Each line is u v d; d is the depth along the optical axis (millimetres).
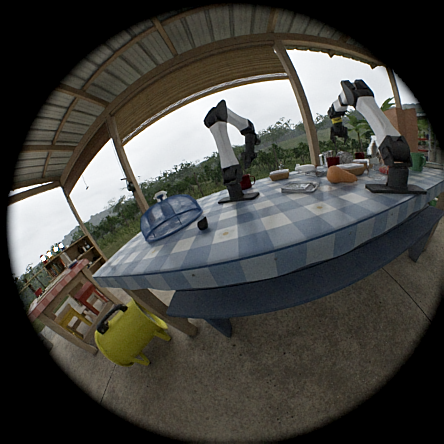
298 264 196
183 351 532
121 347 341
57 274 781
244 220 311
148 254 313
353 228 161
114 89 604
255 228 258
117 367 349
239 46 486
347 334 340
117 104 716
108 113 748
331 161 516
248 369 386
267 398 224
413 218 274
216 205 550
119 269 281
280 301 357
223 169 479
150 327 516
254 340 533
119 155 1037
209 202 667
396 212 137
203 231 332
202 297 472
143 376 340
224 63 625
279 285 416
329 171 334
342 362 237
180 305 454
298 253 186
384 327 233
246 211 363
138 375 338
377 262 279
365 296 443
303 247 181
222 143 416
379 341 200
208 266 205
